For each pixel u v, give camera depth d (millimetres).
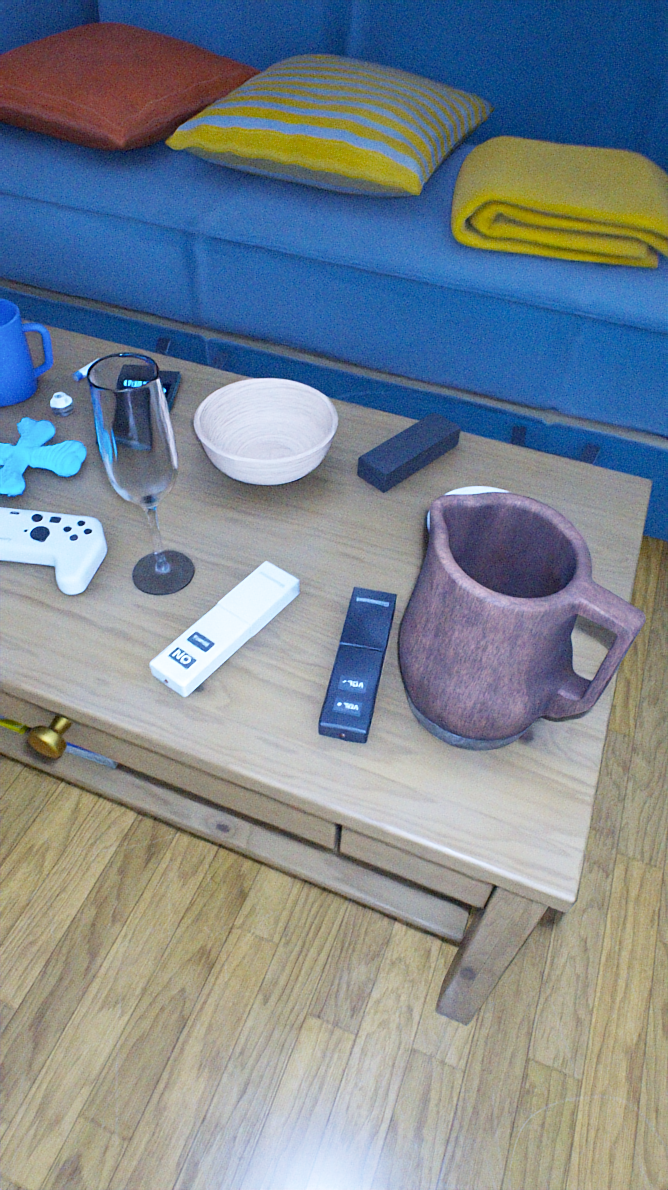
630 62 1384
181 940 889
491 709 531
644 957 893
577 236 1121
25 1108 775
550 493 809
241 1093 790
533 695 531
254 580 685
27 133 1467
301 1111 781
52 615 673
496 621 479
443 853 541
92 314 1400
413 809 560
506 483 818
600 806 1022
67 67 1322
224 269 1226
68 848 959
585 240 1118
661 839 993
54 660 640
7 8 1497
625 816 1013
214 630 644
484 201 1103
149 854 957
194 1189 736
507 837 547
